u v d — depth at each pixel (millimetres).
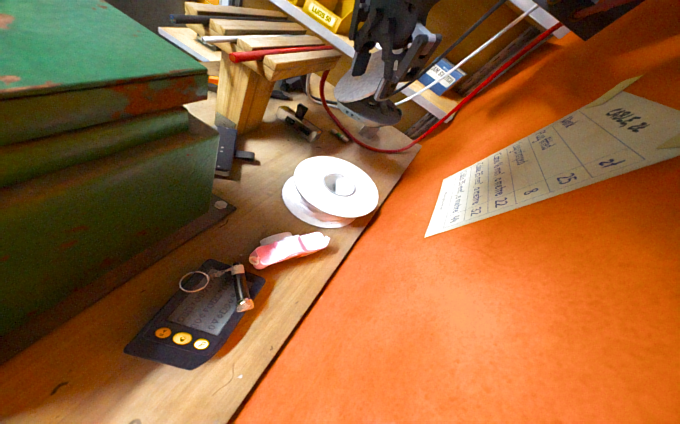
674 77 179
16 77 85
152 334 217
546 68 475
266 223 364
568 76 347
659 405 69
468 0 746
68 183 118
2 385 183
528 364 100
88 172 124
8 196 104
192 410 219
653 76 199
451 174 372
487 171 283
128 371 216
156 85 120
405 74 259
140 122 130
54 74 92
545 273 128
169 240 285
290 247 285
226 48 288
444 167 432
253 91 358
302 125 495
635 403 73
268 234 355
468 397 107
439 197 326
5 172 99
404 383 136
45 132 100
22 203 107
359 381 162
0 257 122
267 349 272
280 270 331
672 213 107
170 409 214
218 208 336
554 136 236
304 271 346
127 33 123
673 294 86
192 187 222
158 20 1051
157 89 123
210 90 478
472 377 112
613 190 139
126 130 127
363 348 187
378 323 199
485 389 104
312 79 708
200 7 273
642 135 155
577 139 204
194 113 429
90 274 214
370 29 266
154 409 210
